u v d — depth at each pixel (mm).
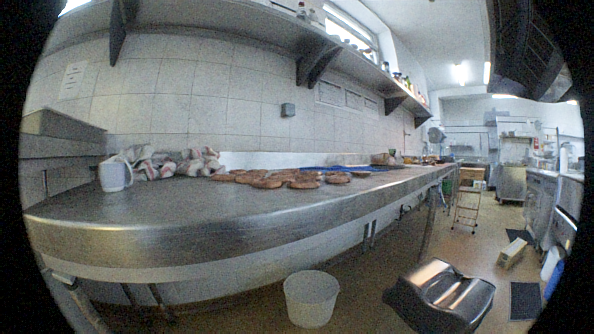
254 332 649
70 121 171
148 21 443
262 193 378
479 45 1568
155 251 142
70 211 88
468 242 1286
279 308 879
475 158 4109
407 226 2107
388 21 1985
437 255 1261
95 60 331
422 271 467
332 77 1314
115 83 462
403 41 2429
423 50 2522
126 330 262
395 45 2236
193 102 747
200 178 570
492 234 1213
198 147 729
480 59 1941
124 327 272
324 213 298
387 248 1609
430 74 3430
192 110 748
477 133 4016
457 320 193
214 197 321
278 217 244
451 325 198
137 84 548
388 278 1115
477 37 1408
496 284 501
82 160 279
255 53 922
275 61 1007
